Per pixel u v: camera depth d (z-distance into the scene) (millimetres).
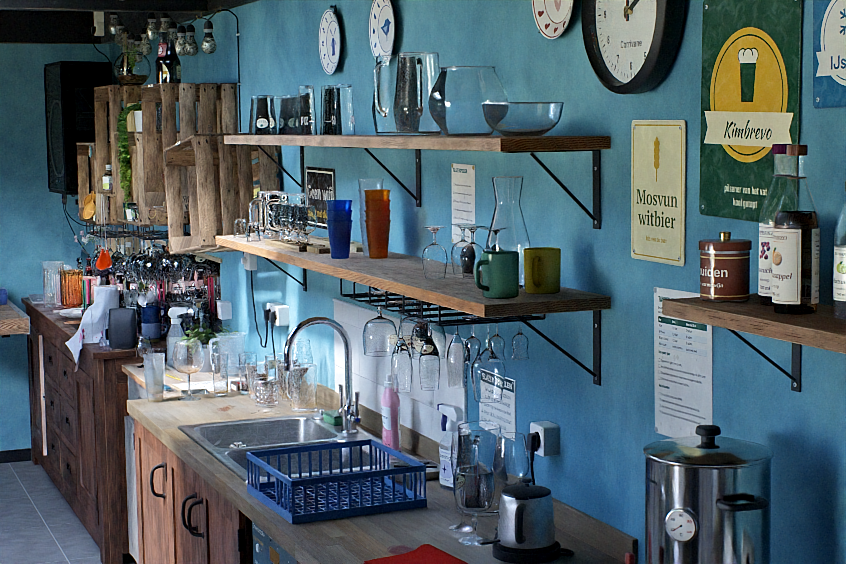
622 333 3155
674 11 2846
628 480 3163
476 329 3854
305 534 3424
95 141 7882
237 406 4998
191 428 4633
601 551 3256
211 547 4229
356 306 4669
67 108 7745
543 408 3519
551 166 3418
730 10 2718
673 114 2925
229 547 4038
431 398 4138
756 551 2467
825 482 2540
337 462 4431
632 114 3071
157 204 6124
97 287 6483
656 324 3022
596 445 3286
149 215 6287
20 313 7520
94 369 6243
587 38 3121
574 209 3325
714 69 2775
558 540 3346
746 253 2560
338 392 4881
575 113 3298
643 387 3086
